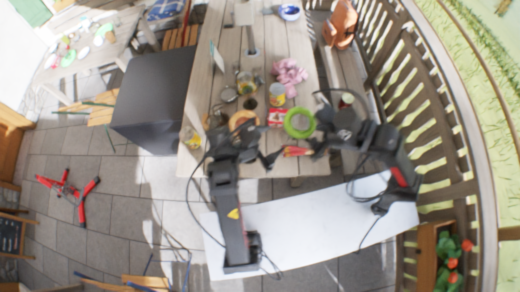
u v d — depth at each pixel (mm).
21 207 1682
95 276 1413
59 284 1342
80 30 1578
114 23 1529
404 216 837
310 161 954
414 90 1151
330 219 871
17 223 1293
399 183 484
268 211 905
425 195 982
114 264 1466
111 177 1772
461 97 712
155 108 1208
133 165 1802
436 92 911
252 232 736
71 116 2105
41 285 1305
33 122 2085
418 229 832
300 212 893
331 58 1532
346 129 421
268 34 1260
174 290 1390
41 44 2026
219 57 1121
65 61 1403
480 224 523
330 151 1732
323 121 495
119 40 1405
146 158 1818
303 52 1187
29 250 1465
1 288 836
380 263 1363
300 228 868
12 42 1433
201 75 1171
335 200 899
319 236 849
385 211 731
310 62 1156
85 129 2004
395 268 1328
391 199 564
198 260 1482
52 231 1573
